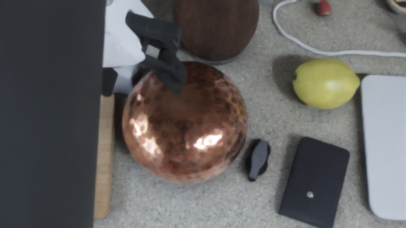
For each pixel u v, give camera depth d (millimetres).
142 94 549
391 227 564
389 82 633
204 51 612
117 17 323
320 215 555
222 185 589
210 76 558
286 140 615
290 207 560
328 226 550
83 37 88
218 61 646
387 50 676
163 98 537
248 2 551
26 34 72
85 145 87
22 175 68
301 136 618
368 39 685
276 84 653
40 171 72
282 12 709
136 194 585
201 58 646
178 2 568
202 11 542
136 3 344
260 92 648
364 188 586
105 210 559
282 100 642
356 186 587
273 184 589
